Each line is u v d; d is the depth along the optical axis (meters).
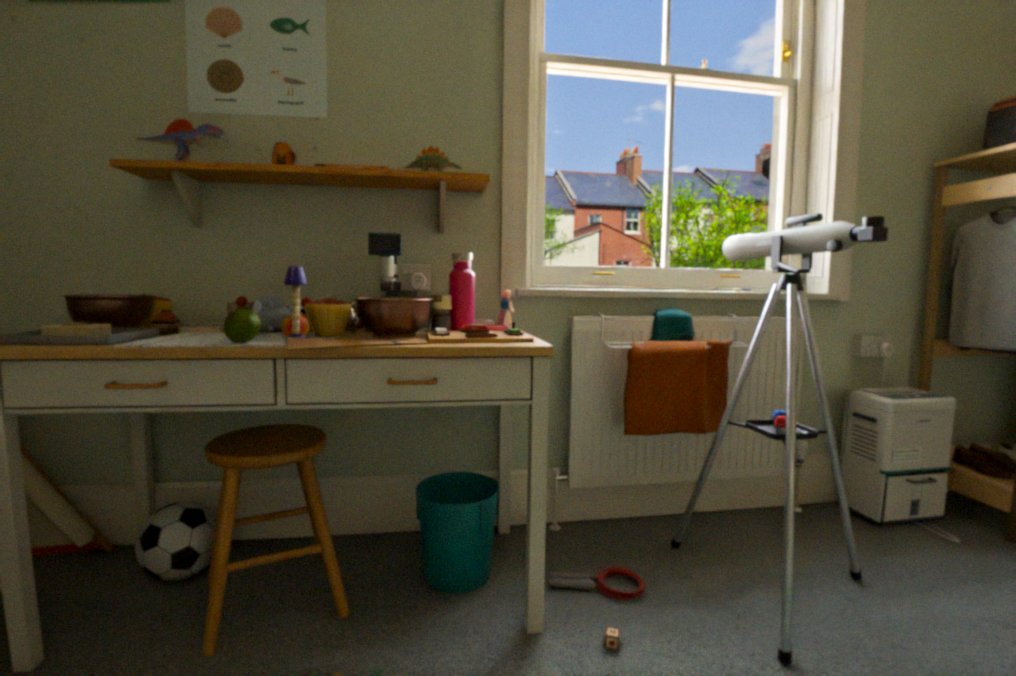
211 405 1.043
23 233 1.444
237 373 1.032
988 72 1.928
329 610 1.269
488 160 1.646
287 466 1.635
